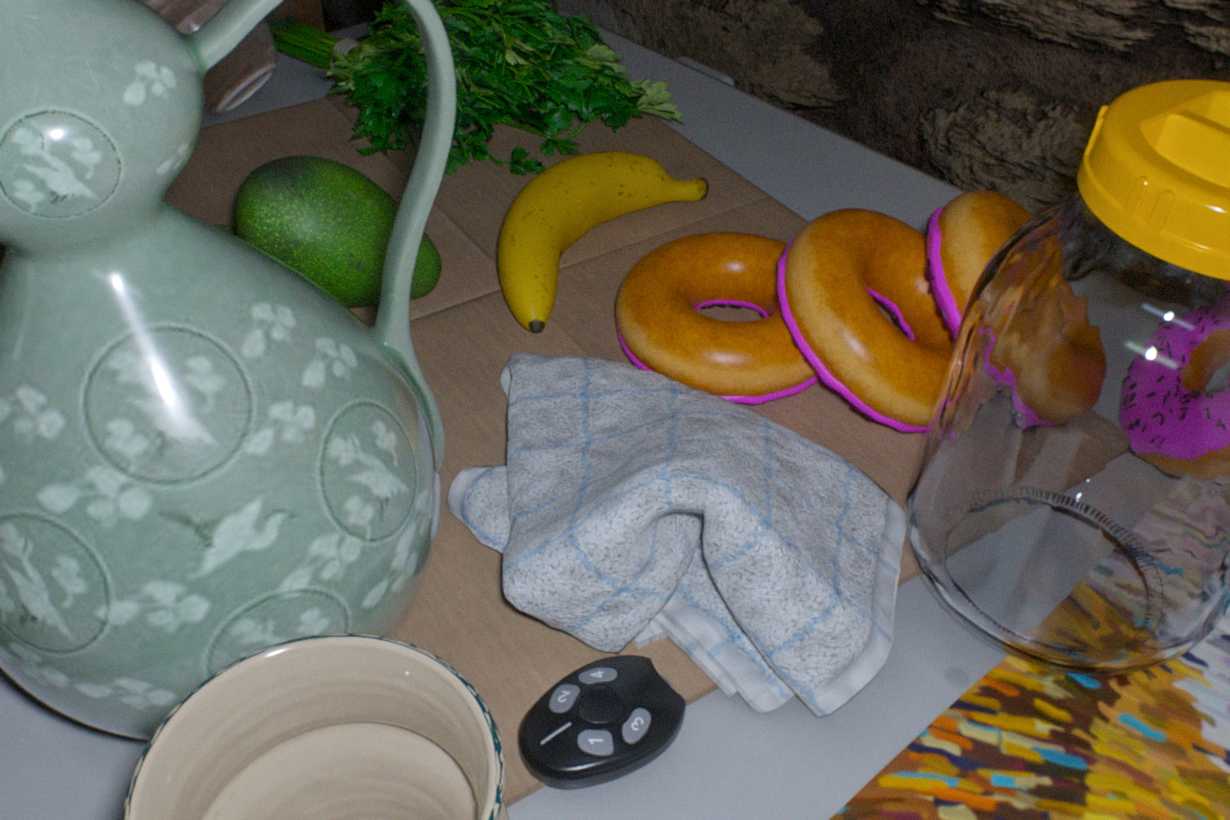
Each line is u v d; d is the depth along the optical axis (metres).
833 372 0.451
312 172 0.496
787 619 0.367
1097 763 0.369
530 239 0.535
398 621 0.357
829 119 0.926
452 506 0.440
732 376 0.475
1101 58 0.738
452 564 0.426
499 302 0.554
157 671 0.305
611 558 0.365
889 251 0.486
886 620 0.384
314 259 0.495
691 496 0.355
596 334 0.535
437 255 0.542
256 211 0.489
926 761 0.369
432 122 0.324
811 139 0.693
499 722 0.374
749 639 0.389
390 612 0.345
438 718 0.269
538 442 0.439
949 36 0.810
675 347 0.479
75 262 0.280
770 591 0.365
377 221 0.507
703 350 0.475
